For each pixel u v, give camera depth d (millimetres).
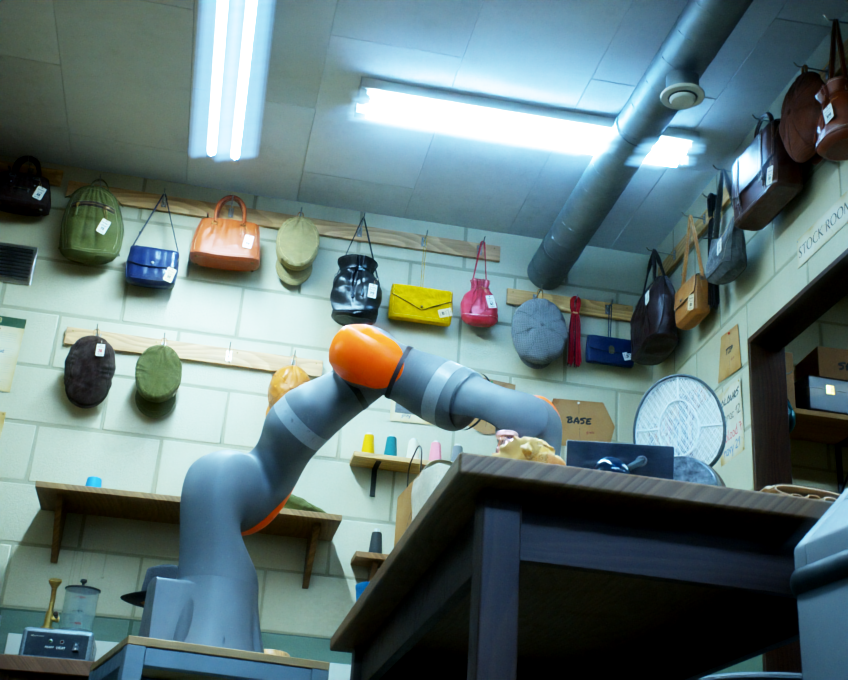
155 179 5359
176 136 5045
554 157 4989
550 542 1687
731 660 2143
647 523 1722
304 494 4956
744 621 2111
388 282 5372
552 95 4620
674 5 4140
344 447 5057
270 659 2531
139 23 4417
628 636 2449
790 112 4042
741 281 4623
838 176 4001
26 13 4420
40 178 5144
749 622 2092
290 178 5271
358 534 4933
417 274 5411
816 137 3787
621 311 5497
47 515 4754
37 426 4874
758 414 4341
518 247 5550
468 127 4719
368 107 4693
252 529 2815
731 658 2142
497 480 1653
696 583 1708
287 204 5426
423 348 5282
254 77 4649
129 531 4782
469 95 4647
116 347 5027
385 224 5475
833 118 3706
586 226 4972
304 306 5260
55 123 5028
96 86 4778
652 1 4128
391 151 5030
